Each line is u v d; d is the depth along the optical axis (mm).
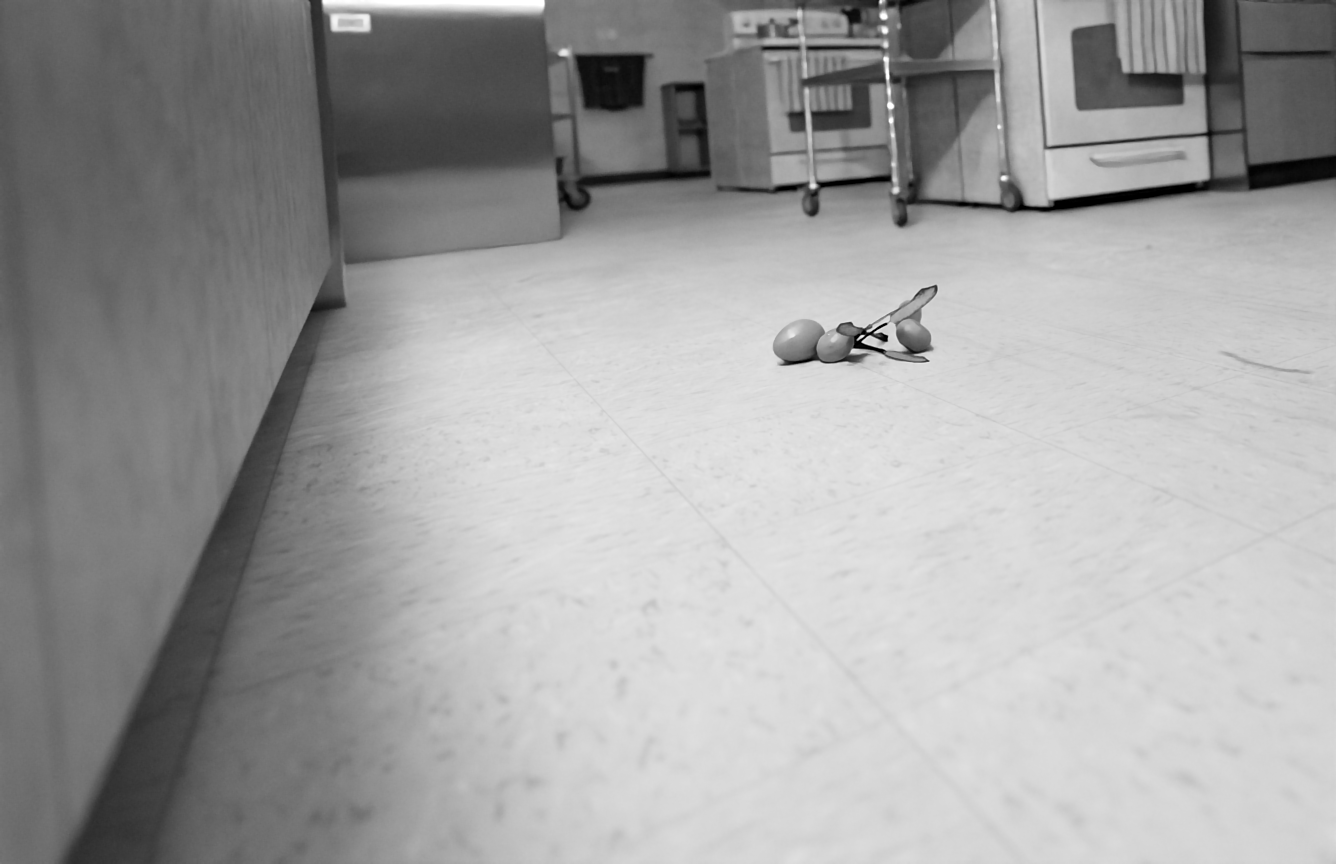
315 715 540
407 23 3137
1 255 282
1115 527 720
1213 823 414
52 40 344
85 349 353
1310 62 3756
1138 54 3343
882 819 430
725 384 1220
